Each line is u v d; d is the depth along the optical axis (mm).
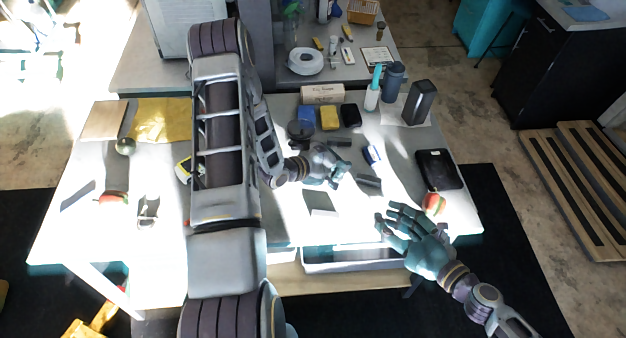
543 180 2408
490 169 2470
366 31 1903
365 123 1494
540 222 2217
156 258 1614
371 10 2043
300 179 1067
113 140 1399
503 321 774
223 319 446
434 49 3379
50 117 2697
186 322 452
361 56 1761
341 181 1300
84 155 1350
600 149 2384
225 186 512
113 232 1152
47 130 2611
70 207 1192
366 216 1208
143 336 1754
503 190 2361
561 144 2524
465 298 875
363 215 1210
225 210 490
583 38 2100
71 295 1867
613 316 1874
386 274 1758
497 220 2216
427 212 1173
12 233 2082
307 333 1782
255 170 590
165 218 1188
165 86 1582
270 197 1248
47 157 2452
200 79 592
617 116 2414
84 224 1167
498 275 1992
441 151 1363
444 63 3242
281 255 1696
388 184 1296
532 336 745
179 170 1260
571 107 2581
